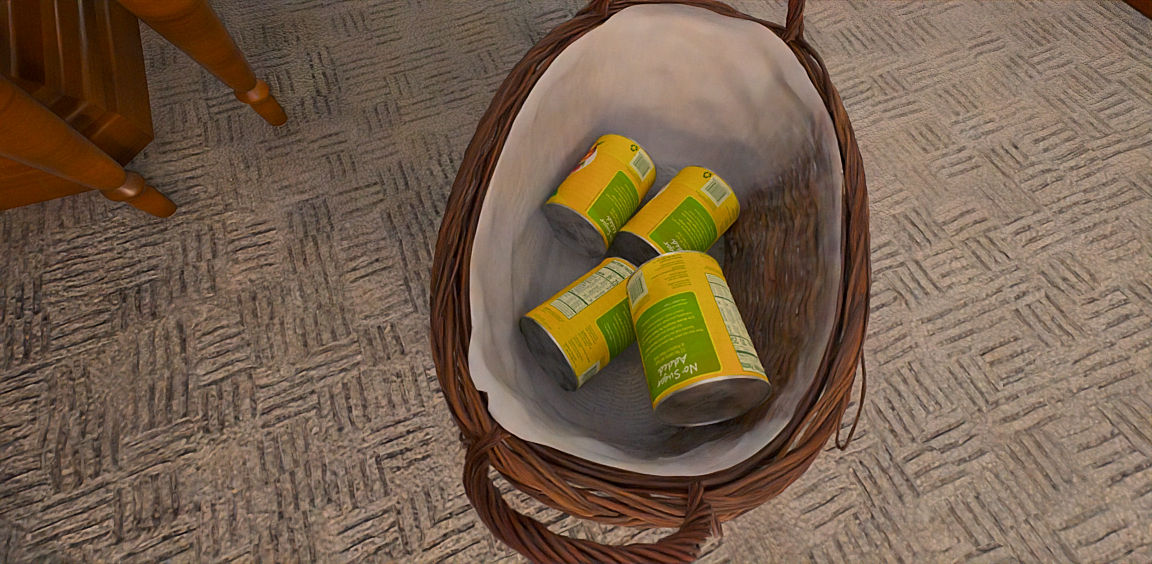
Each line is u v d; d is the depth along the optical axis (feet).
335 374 1.403
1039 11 2.070
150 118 1.764
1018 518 1.290
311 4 2.037
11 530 1.245
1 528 1.247
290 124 1.778
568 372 1.131
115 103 1.634
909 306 1.526
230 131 1.758
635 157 1.385
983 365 1.453
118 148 1.650
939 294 1.544
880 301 1.531
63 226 1.585
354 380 1.397
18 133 1.177
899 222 1.651
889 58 1.965
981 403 1.407
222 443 1.323
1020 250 1.614
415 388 1.391
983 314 1.519
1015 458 1.349
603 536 1.245
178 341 1.437
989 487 1.317
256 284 1.515
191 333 1.447
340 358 1.423
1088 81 1.914
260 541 1.230
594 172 1.343
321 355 1.426
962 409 1.399
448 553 1.223
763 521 1.268
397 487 1.283
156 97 1.811
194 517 1.251
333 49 1.937
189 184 1.661
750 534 1.255
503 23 2.019
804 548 1.245
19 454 1.312
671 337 0.920
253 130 1.762
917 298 1.537
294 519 1.250
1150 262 1.602
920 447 1.353
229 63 1.475
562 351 1.079
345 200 1.649
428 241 1.590
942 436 1.367
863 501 1.294
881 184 1.715
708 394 0.891
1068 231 1.645
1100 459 1.356
